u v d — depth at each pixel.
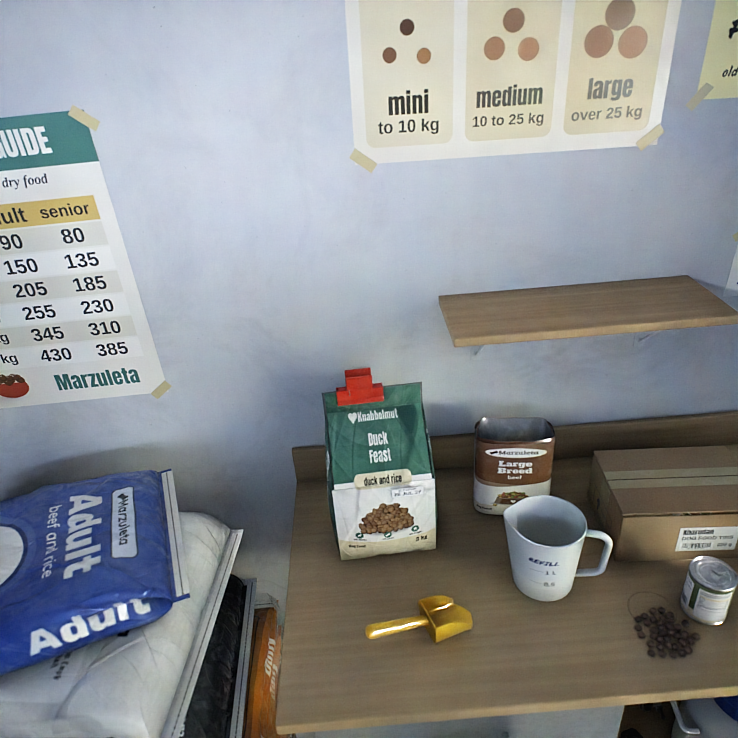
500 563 1.204
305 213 1.168
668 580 1.142
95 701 0.926
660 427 1.430
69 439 1.403
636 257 1.243
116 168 1.112
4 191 1.121
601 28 1.033
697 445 1.462
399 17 1.011
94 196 1.133
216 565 1.230
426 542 1.226
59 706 0.925
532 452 1.217
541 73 1.063
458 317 1.167
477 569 1.195
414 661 1.035
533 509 1.158
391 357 1.334
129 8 0.990
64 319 1.253
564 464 1.447
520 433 1.300
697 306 1.137
